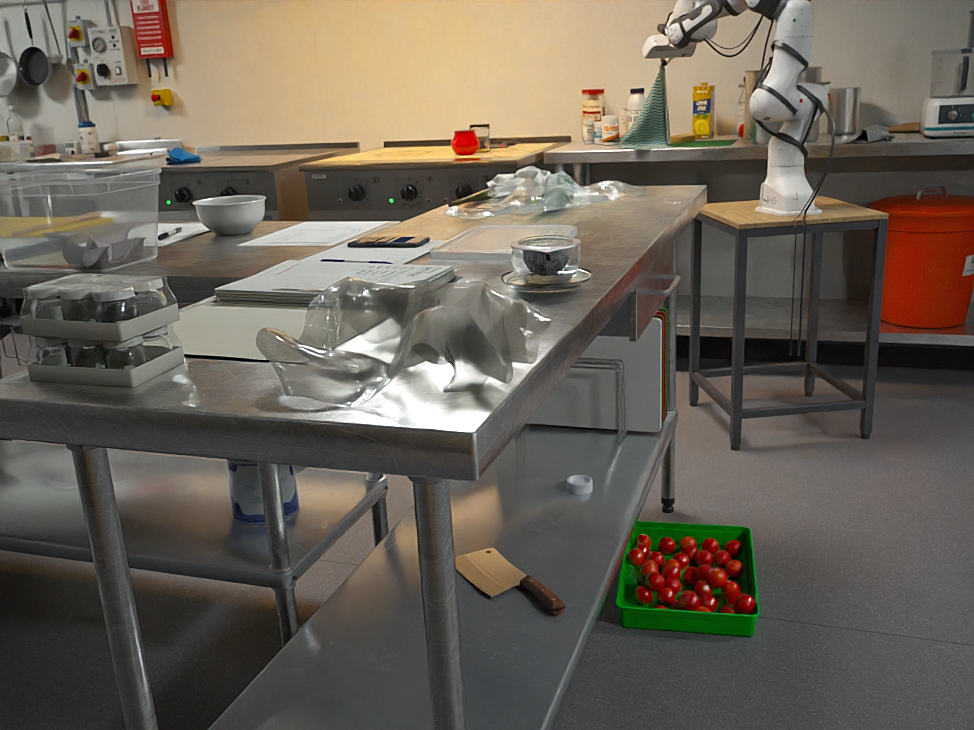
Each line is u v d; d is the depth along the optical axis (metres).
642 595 2.201
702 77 4.005
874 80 3.801
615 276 1.451
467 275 1.516
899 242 3.487
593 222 1.967
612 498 2.090
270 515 1.815
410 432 0.870
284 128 4.705
